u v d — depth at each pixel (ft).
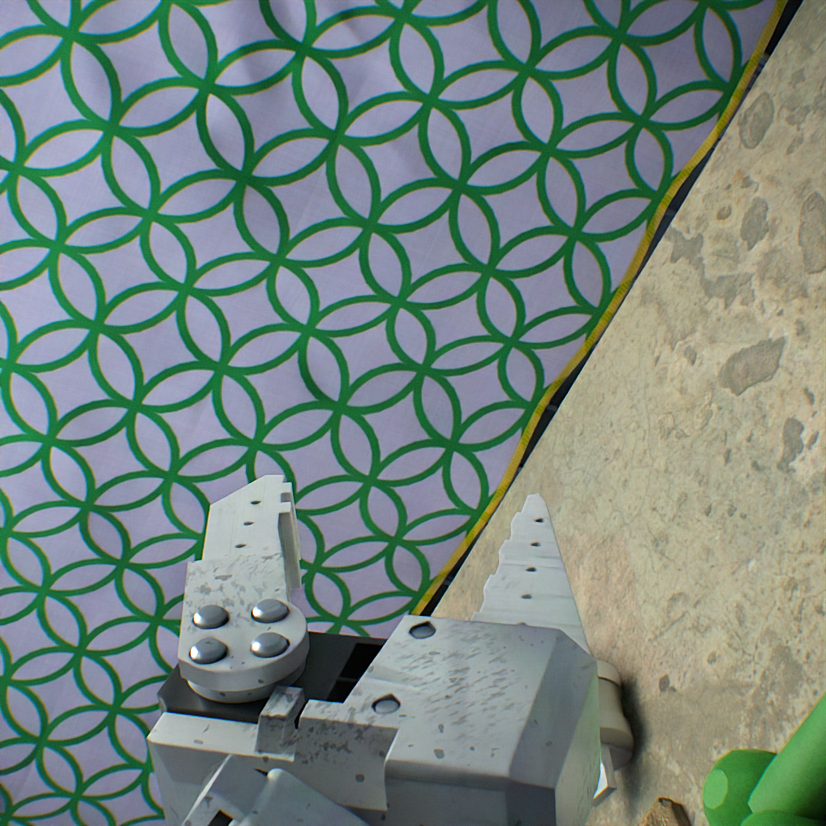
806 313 1.721
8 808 2.371
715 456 1.799
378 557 2.258
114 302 1.961
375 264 1.985
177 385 2.030
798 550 1.617
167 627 2.274
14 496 2.073
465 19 1.833
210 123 1.852
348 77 1.861
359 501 2.184
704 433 1.832
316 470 2.139
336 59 1.844
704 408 1.847
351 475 2.154
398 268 1.995
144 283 1.957
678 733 1.705
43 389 1.989
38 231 1.883
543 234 2.021
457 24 1.834
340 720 0.782
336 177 1.920
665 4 1.890
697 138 1.986
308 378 2.077
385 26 1.824
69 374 1.987
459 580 2.268
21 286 1.920
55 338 1.961
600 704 1.752
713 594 1.725
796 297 1.746
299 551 1.086
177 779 0.795
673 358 1.938
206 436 2.075
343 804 0.768
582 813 0.826
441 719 0.776
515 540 0.980
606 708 1.750
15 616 2.204
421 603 2.334
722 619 1.697
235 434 2.083
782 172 1.839
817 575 1.577
